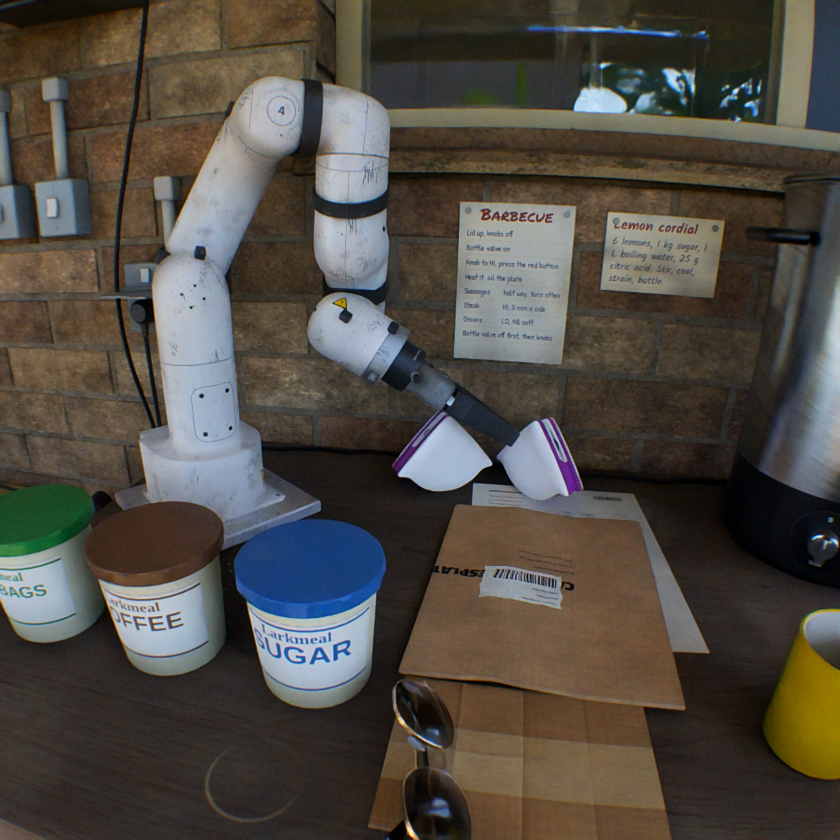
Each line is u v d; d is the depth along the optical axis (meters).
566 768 0.328
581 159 0.630
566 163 0.635
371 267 0.597
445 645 0.438
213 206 0.625
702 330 0.700
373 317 0.618
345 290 0.663
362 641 0.376
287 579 0.356
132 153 0.756
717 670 0.408
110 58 0.711
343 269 0.584
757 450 0.548
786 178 0.492
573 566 0.543
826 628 0.339
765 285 0.664
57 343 0.900
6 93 0.740
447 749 0.345
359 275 0.595
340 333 0.609
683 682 0.399
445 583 0.519
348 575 0.361
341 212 0.558
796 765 0.310
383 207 0.579
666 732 0.355
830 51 0.619
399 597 0.507
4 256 0.856
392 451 0.810
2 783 0.298
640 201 0.662
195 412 0.571
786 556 0.521
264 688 0.398
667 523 0.630
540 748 0.344
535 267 0.711
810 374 0.476
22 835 0.277
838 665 0.342
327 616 0.346
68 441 0.963
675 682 0.387
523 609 0.476
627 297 0.705
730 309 0.684
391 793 0.314
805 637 0.313
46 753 0.325
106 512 0.636
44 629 0.418
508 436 0.649
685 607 0.484
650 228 0.666
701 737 0.348
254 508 0.622
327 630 0.350
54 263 0.843
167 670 0.399
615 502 0.679
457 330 0.760
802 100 0.650
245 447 0.605
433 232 0.724
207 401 0.571
